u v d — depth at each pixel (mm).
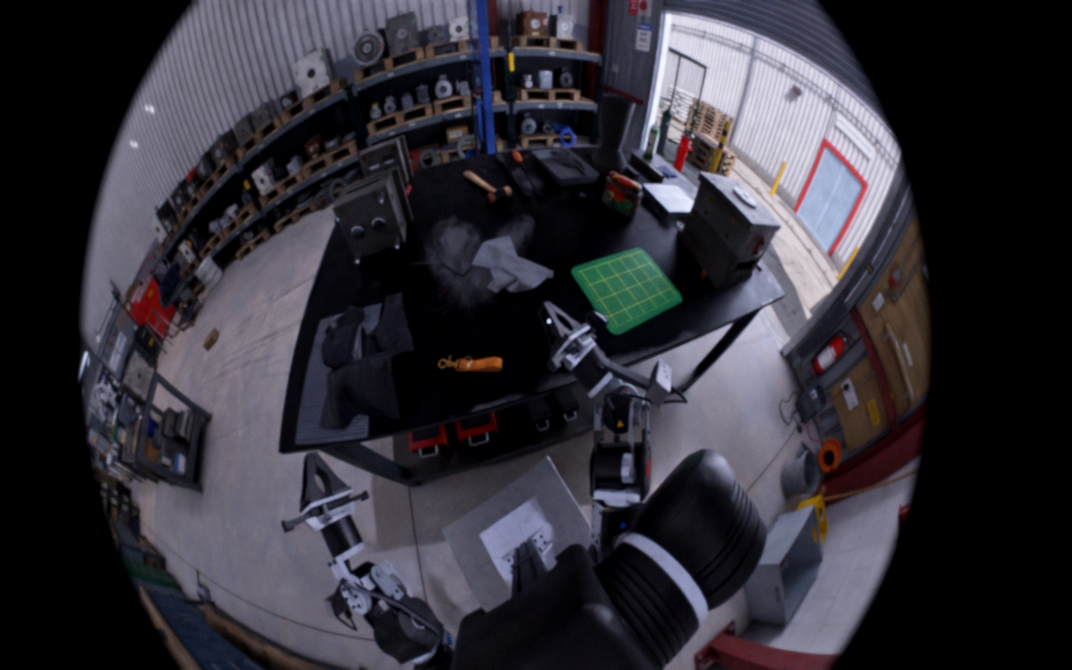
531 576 295
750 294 620
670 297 611
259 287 2253
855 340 582
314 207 2980
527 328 581
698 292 623
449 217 834
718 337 1575
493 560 665
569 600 105
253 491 1088
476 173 1014
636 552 129
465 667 82
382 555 1017
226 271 2766
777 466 1000
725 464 132
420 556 1029
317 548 985
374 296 663
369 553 1015
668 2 1102
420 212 871
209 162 1441
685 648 611
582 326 396
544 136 3306
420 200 922
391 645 197
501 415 1180
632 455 299
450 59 2176
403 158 976
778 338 1519
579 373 365
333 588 877
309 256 2385
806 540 520
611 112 733
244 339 1826
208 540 745
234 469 1141
